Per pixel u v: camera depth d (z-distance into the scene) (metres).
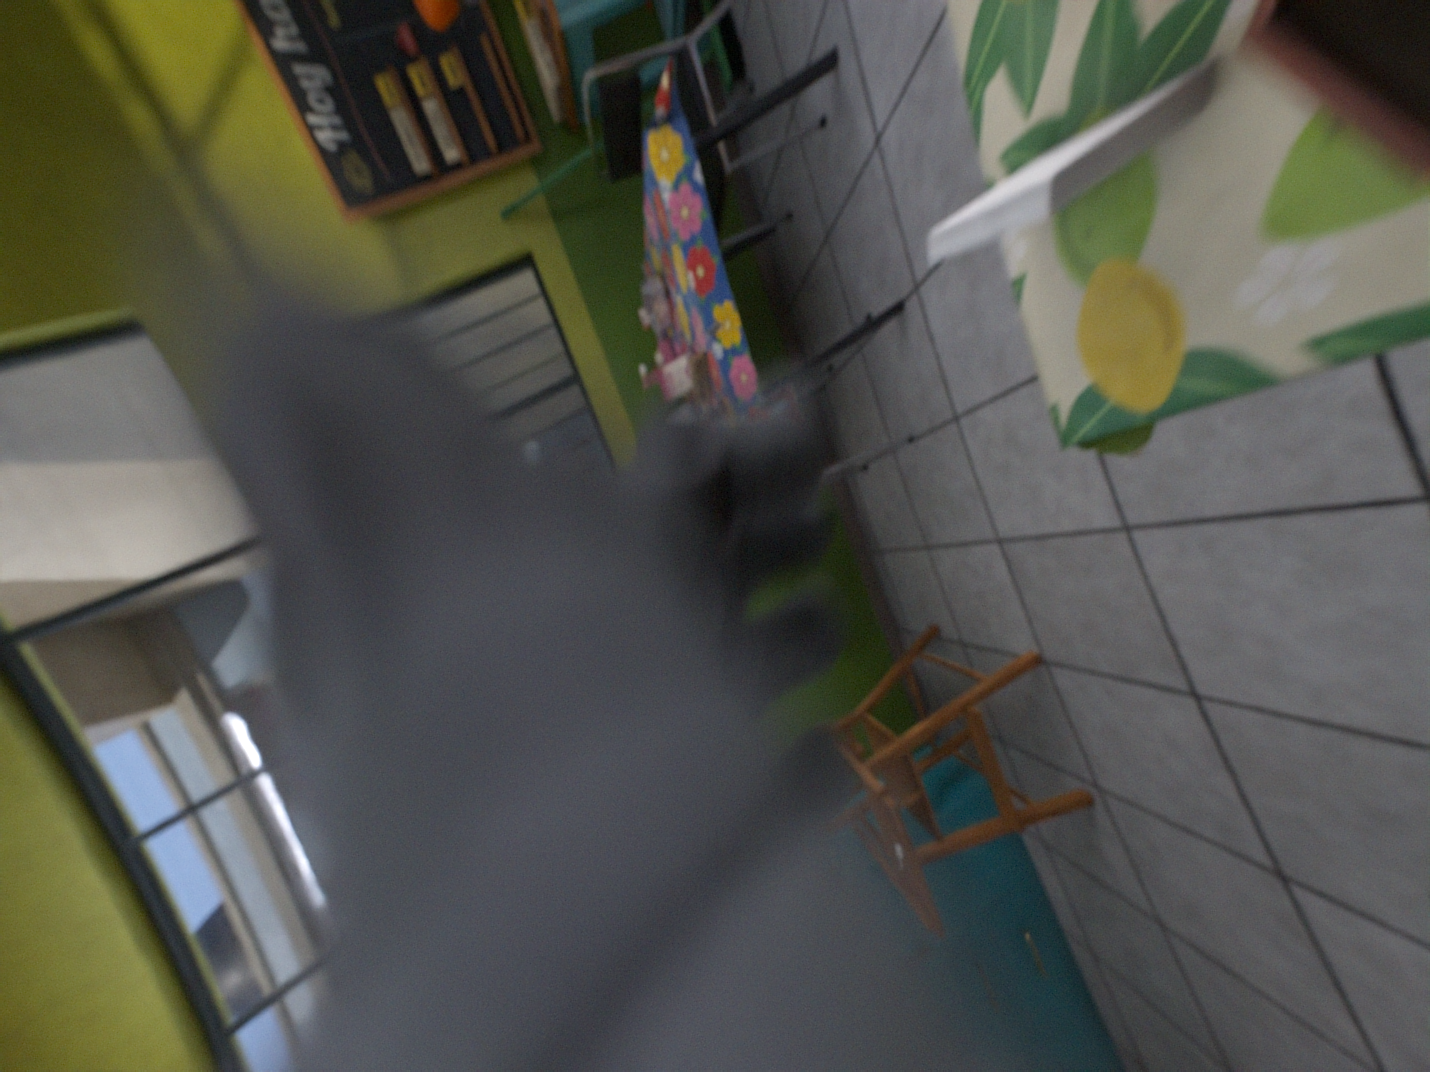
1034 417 1.462
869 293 1.924
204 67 2.199
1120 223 0.471
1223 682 1.317
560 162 2.395
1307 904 1.396
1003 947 2.315
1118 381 0.511
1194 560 1.257
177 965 2.247
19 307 2.122
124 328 2.206
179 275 2.181
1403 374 0.934
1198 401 0.466
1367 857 1.247
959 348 1.614
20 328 2.122
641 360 2.458
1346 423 0.995
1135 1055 2.308
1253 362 0.432
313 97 2.225
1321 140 0.377
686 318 1.825
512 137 2.338
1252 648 1.238
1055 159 0.438
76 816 2.167
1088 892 2.108
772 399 0.065
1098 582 1.482
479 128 2.317
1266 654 1.222
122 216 2.160
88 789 2.200
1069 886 2.204
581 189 2.410
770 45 2.049
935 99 1.443
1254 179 0.402
